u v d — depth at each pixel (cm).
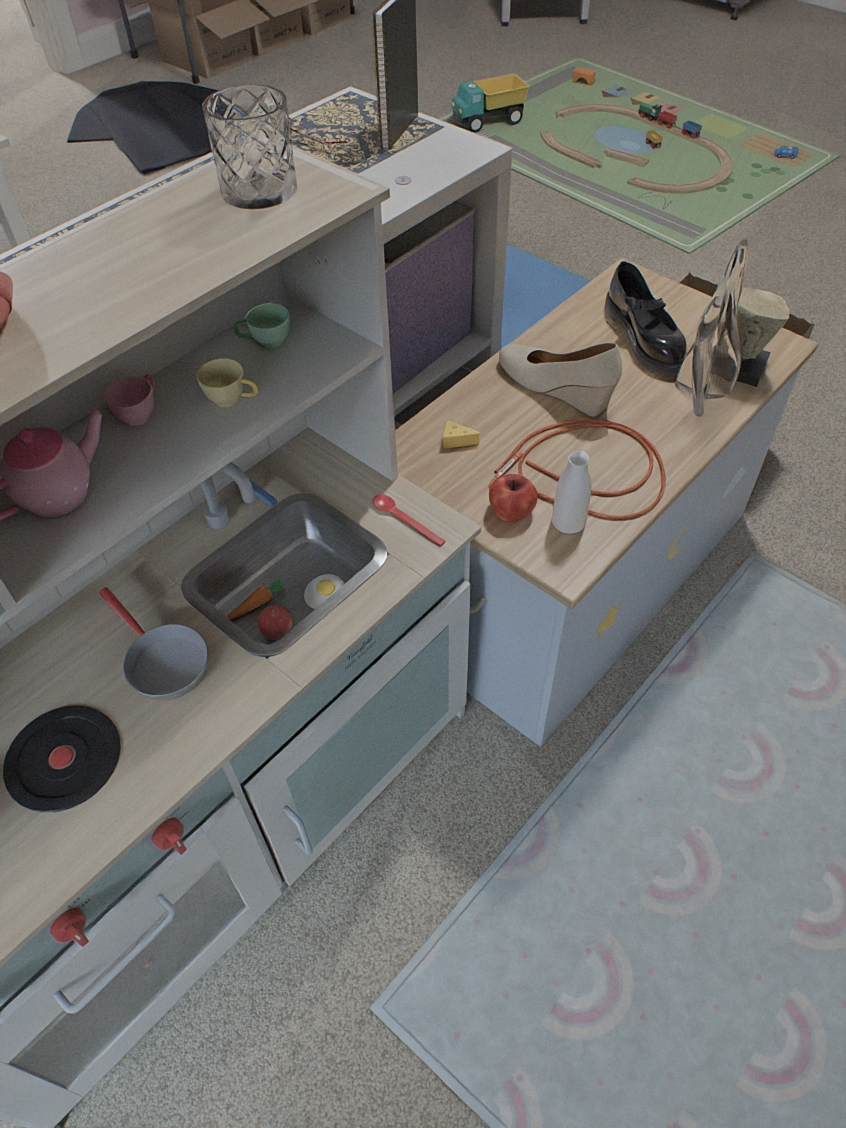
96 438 92.6
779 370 154.2
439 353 169.9
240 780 109.8
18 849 94.1
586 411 146.4
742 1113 123.1
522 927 140.3
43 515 90.7
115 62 362.5
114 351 77.3
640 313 160.6
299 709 112.1
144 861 101.8
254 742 107.4
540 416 147.4
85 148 313.4
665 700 166.1
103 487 94.9
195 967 126.2
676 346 150.3
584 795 154.3
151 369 106.4
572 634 137.0
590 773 156.9
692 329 162.0
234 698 105.7
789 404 219.5
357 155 145.7
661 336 151.2
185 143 309.6
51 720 103.8
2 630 109.5
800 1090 124.8
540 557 128.2
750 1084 125.4
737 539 191.8
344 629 111.8
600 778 156.3
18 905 90.3
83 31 353.0
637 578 150.7
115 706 105.2
